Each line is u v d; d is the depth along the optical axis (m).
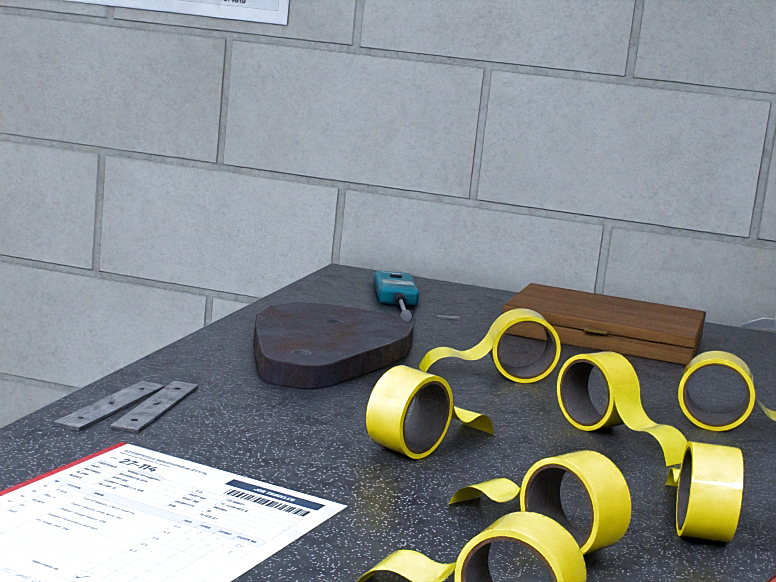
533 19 1.826
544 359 1.408
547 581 0.894
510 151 1.868
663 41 1.783
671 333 1.542
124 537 0.891
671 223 1.823
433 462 1.110
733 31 1.756
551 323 1.583
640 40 1.791
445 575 0.823
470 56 1.859
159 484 0.994
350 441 1.142
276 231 1.989
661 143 1.808
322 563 0.884
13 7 2.044
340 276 1.846
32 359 2.147
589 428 1.237
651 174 1.819
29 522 0.899
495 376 1.404
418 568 0.840
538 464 0.941
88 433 1.091
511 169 1.872
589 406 1.279
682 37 1.776
